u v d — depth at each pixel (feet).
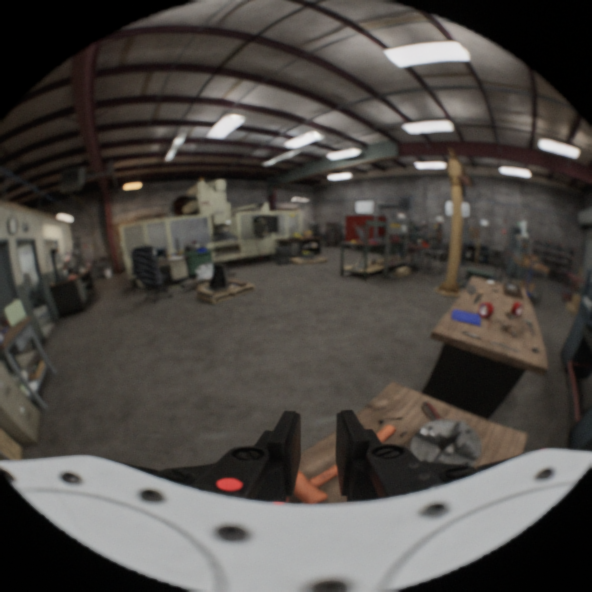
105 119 6.788
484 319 2.944
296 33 2.647
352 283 14.769
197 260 17.448
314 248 28.873
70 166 10.731
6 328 2.532
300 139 16.691
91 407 3.727
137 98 6.067
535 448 1.472
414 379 5.220
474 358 2.811
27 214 5.158
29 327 3.688
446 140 13.599
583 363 2.280
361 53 4.108
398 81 6.436
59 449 1.801
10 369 2.732
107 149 10.990
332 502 0.899
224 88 8.178
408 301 11.034
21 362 4.304
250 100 10.504
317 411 4.524
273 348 7.370
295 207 44.181
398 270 16.158
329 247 37.112
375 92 8.590
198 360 6.633
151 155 16.646
